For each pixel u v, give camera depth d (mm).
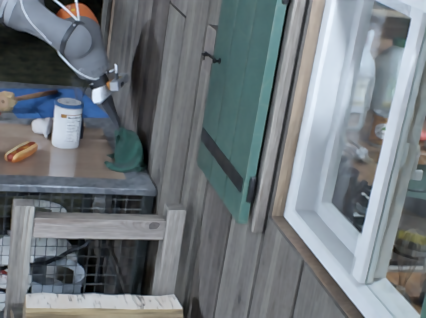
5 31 7625
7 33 7571
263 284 1722
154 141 2587
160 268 2148
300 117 1649
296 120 1649
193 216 2183
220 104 1858
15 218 2000
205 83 2135
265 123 1747
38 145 2700
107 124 2985
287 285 1609
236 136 1754
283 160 1673
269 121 1660
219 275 1976
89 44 2466
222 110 1844
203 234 2101
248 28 1714
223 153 1823
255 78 1666
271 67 1623
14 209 1993
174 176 2359
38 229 2027
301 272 1563
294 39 1596
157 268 2167
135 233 2097
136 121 2821
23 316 1961
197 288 2128
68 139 2689
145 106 2713
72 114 2664
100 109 3121
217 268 1991
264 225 1732
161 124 2516
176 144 2353
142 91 2760
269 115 1662
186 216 2241
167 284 2170
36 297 1948
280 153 1668
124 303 1981
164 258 2140
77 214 2066
